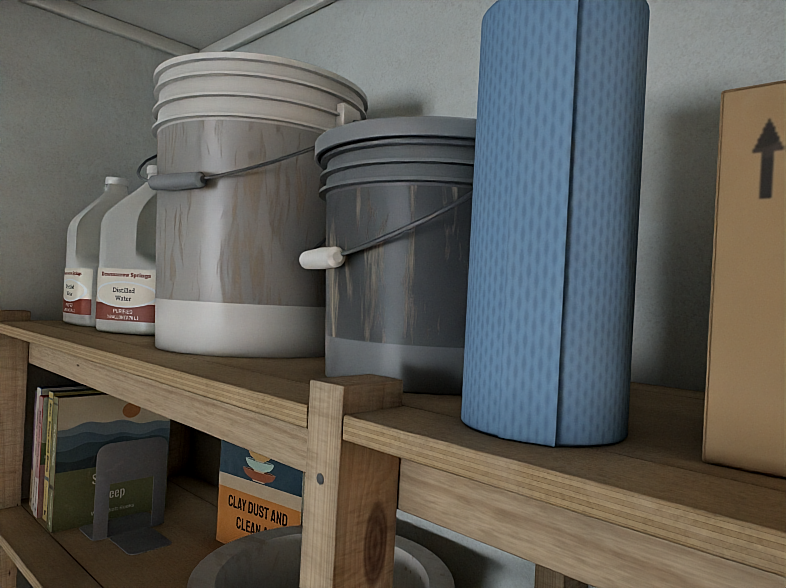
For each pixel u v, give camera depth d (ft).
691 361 2.103
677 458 1.094
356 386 1.369
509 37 1.196
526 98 1.163
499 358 1.185
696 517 0.818
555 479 0.967
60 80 3.965
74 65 4.024
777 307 1.002
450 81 2.922
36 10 3.847
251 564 2.608
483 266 1.233
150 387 2.509
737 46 2.037
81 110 4.067
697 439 1.269
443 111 2.947
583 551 1.147
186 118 2.359
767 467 1.005
